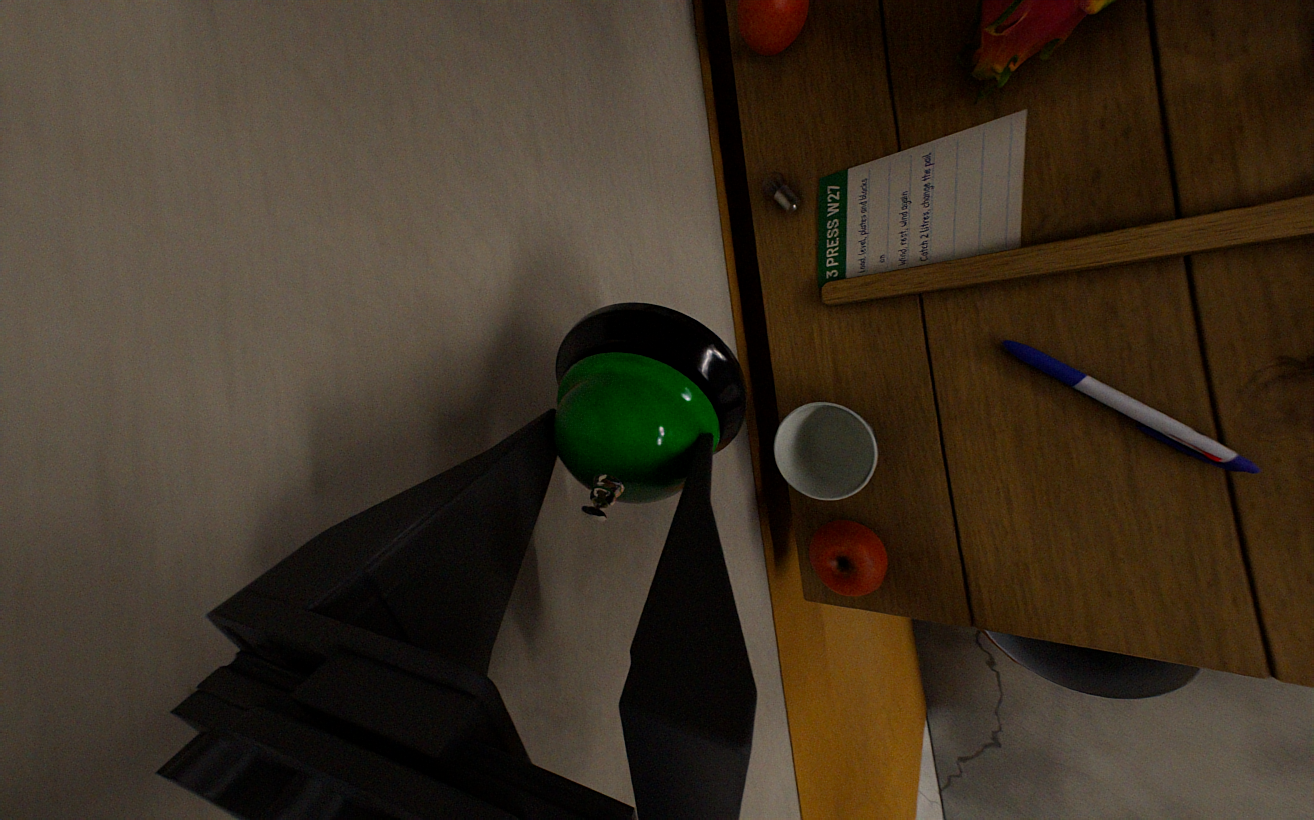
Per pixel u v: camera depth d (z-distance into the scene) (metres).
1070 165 0.296
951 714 1.072
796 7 0.369
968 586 0.339
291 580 0.084
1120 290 0.284
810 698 0.487
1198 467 0.268
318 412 0.154
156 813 0.118
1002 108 0.316
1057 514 0.306
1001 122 0.316
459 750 0.064
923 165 0.345
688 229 0.397
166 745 0.120
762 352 0.506
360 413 0.164
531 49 0.262
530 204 0.245
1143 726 0.882
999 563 0.326
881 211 0.364
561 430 0.124
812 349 0.404
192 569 0.127
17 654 0.105
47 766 0.107
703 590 0.079
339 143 0.171
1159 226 0.266
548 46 0.275
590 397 0.118
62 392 0.114
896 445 0.364
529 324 0.233
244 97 0.150
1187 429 0.263
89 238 0.120
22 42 0.117
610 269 0.296
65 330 0.115
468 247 0.210
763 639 0.415
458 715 0.064
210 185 0.140
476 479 0.110
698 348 0.128
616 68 0.334
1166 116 0.272
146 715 0.118
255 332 0.143
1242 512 0.260
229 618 0.077
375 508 0.101
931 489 0.350
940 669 1.081
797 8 0.370
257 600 0.080
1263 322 0.253
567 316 0.257
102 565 0.115
